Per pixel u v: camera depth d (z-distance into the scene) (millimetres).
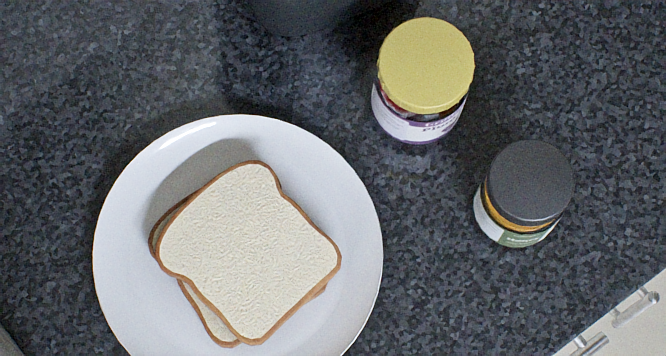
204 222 1112
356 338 1126
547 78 1179
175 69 1172
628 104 1176
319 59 1178
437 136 1138
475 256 1144
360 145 1162
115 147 1156
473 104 1172
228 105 1167
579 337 1285
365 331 1128
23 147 1154
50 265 1133
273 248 1109
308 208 1144
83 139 1157
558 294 1138
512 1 1194
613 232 1151
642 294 1437
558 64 1182
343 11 1142
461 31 1186
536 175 1062
